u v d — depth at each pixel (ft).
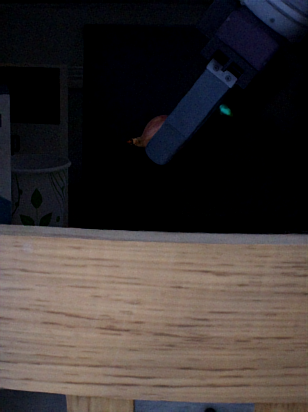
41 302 1.598
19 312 1.609
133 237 1.571
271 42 2.730
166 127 2.967
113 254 1.559
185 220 3.782
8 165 2.882
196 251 1.542
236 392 1.589
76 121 4.608
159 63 3.833
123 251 1.555
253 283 1.548
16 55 4.568
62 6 4.496
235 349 1.573
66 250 1.570
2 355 1.632
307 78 3.838
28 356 1.623
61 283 1.584
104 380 1.608
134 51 3.835
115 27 3.841
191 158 3.808
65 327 1.600
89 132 3.809
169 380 1.593
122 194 3.794
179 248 1.543
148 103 3.821
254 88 3.832
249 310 1.558
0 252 1.592
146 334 1.581
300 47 3.847
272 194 3.803
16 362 1.630
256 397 1.590
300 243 1.539
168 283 1.557
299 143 3.819
